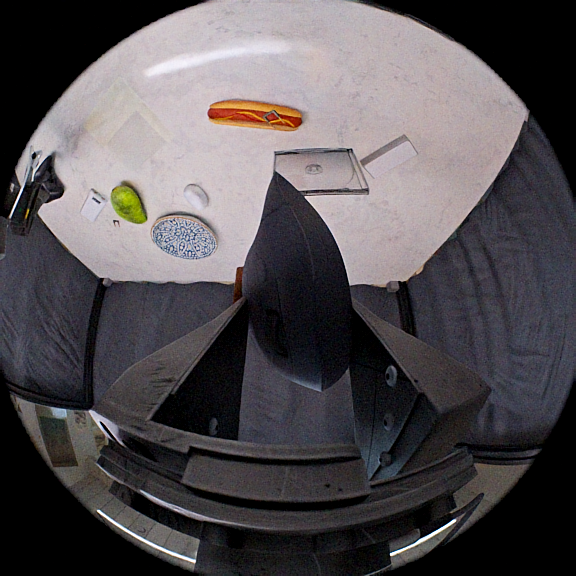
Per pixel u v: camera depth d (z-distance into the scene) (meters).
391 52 0.115
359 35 0.098
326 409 0.653
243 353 0.095
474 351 0.405
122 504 0.438
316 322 0.076
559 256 0.110
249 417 0.631
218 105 0.215
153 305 0.791
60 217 0.348
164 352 0.054
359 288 0.837
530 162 0.124
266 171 0.376
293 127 0.265
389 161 0.313
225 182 0.395
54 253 0.433
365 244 0.597
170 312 0.776
